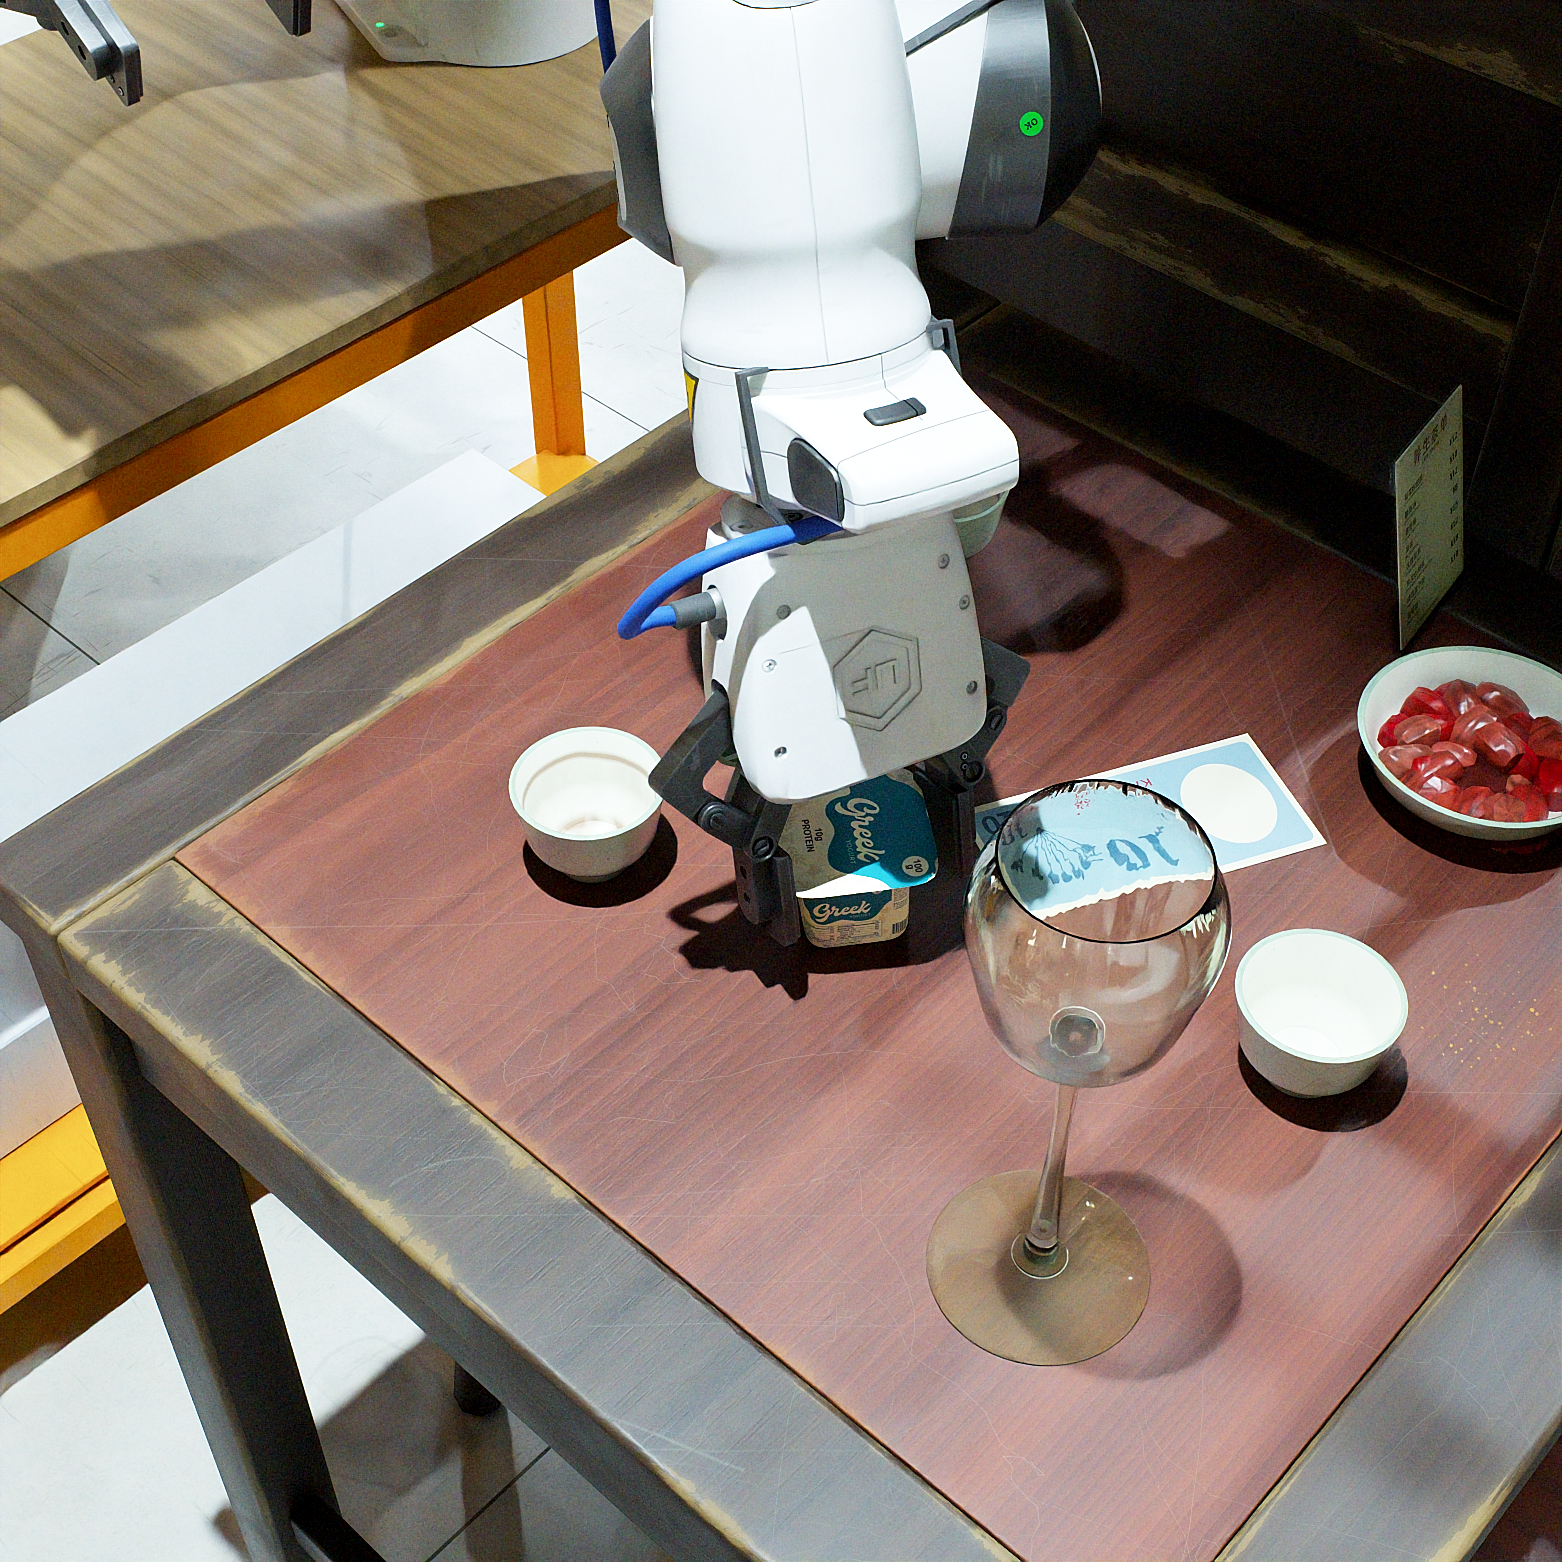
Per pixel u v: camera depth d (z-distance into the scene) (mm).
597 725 996
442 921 916
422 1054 869
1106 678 1020
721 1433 759
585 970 899
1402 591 1010
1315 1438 762
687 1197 825
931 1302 796
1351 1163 838
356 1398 1565
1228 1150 842
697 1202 824
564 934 912
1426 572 1029
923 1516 739
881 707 826
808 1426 761
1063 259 1331
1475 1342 786
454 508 1851
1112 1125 849
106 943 905
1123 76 1227
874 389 752
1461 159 1111
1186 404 1163
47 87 1432
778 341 742
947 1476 750
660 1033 877
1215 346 1287
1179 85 1205
